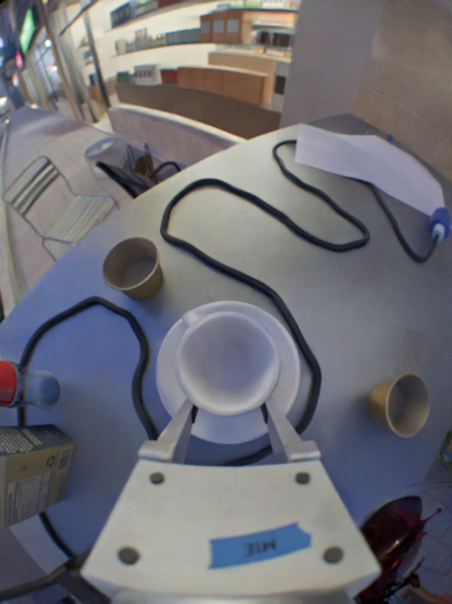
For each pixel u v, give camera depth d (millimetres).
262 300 266
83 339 238
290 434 107
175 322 252
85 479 174
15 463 94
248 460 191
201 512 51
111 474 181
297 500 55
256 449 204
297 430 204
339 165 386
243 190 327
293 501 55
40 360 223
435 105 335
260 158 383
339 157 394
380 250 308
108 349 236
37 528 121
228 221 311
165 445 89
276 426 117
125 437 200
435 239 303
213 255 288
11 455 92
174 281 272
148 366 232
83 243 293
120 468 186
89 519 151
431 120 394
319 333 253
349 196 353
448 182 471
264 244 298
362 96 521
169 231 302
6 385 125
